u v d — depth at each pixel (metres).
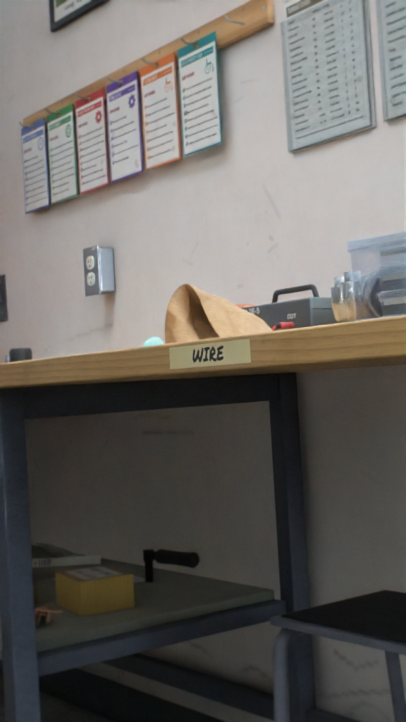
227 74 2.189
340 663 1.968
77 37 2.674
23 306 2.954
